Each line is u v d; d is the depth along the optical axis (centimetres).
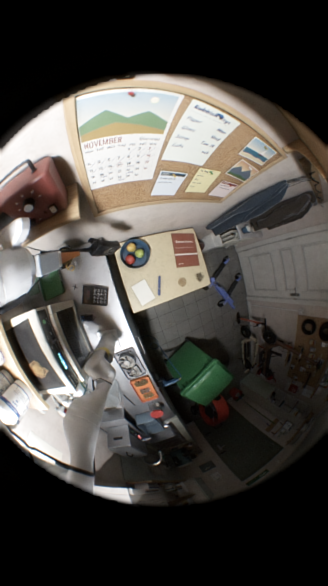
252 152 18.4
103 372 33.5
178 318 174.2
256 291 189.7
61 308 42.5
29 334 25.0
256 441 74.6
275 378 159.3
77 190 22.1
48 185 11.3
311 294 92.2
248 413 153.5
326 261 62.3
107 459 25.7
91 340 61.8
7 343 16.2
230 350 207.5
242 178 35.0
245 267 198.8
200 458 86.0
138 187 34.6
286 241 111.1
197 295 182.4
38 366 25.1
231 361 210.6
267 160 20.2
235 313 207.1
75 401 18.0
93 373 31.7
